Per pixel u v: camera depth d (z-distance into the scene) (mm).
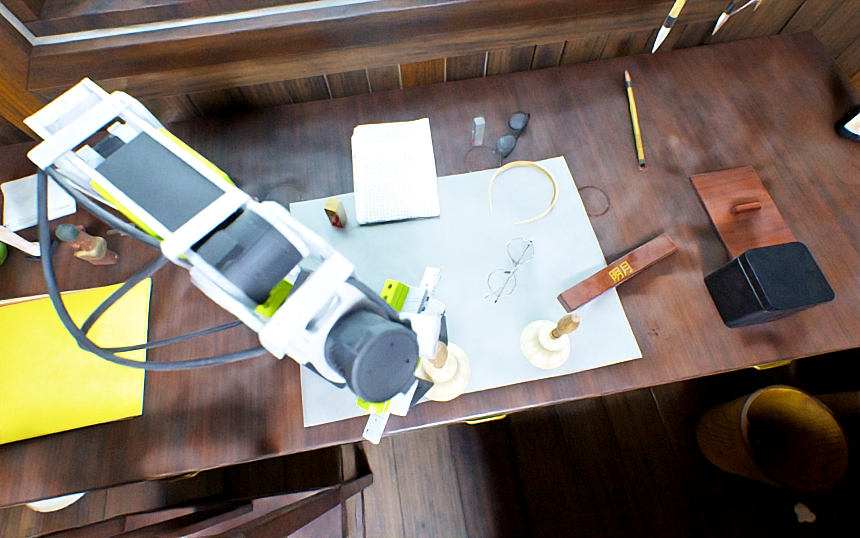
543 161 813
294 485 1296
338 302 317
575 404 1378
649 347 667
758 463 1053
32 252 726
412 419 630
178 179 322
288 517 567
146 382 659
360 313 317
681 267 722
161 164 327
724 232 738
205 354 675
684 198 777
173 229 304
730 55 922
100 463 613
